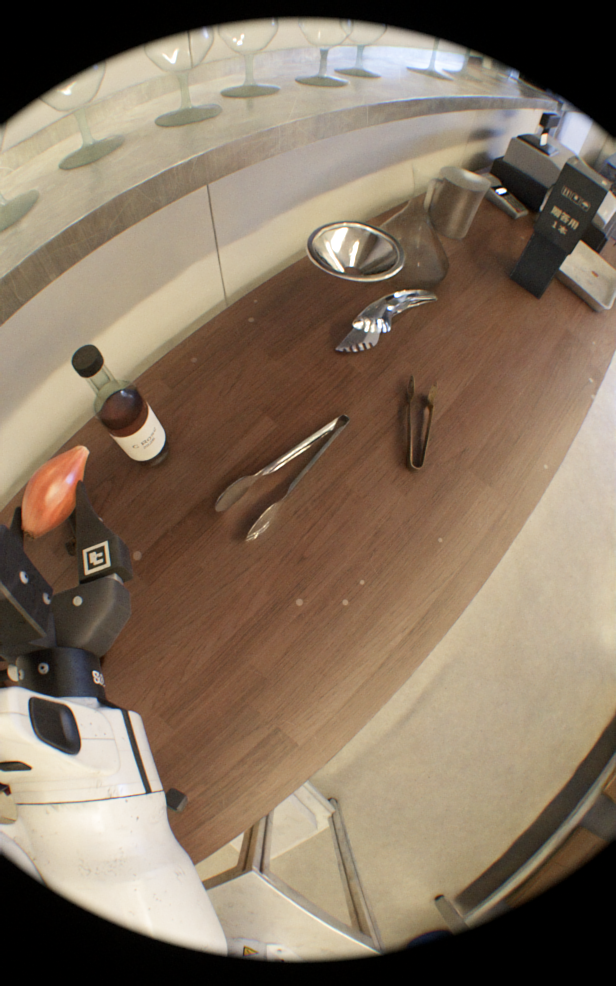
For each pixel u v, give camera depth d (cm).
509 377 66.7
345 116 27.8
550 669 136.4
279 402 63.3
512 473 60.9
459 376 66.2
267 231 65.8
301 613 53.7
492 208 85.7
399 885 105.7
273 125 24.5
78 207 20.6
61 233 19.9
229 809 44.4
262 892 40.7
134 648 51.2
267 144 25.9
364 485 59.5
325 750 47.8
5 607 13.5
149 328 63.1
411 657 52.0
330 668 51.4
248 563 55.6
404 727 130.4
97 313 51.7
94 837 11.3
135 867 11.0
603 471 164.7
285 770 46.7
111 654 50.8
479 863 107.5
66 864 9.7
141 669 50.4
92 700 17.1
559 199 50.8
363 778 123.9
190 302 66.1
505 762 124.3
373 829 116.4
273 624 53.1
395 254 54.0
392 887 105.4
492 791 120.2
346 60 36.9
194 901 11.2
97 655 20.7
